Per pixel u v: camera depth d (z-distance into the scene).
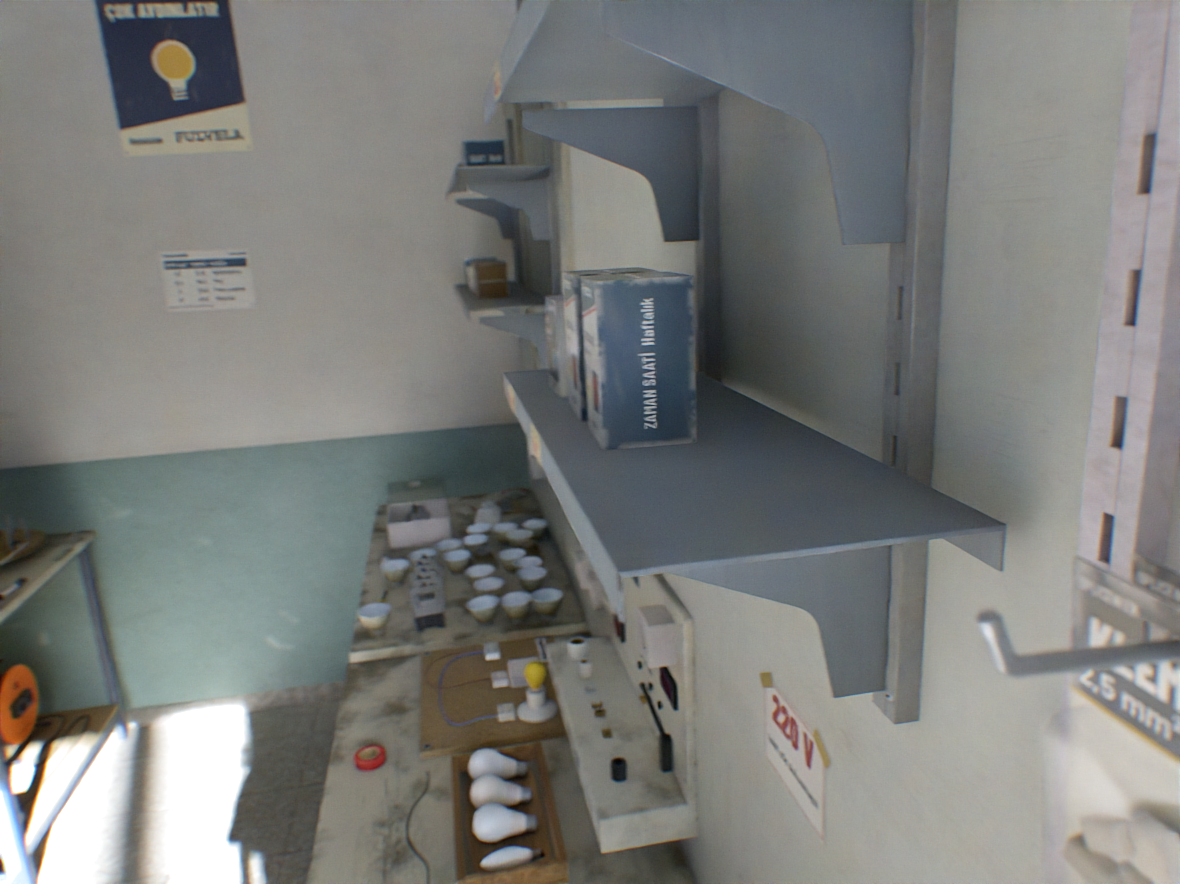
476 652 1.989
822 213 0.682
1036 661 0.226
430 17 2.934
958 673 0.554
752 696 0.963
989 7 0.465
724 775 1.101
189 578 3.231
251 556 3.256
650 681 1.431
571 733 1.470
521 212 2.662
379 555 2.683
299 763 3.045
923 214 0.517
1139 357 0.326
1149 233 0.317
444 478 3.328
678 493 0.539
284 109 2.915
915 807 0.625
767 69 0.493
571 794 1.499
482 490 3.369
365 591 2.413
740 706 1.009
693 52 0.483
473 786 1.443
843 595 0.588
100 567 3.158
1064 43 0.414
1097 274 0.407
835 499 0.513
